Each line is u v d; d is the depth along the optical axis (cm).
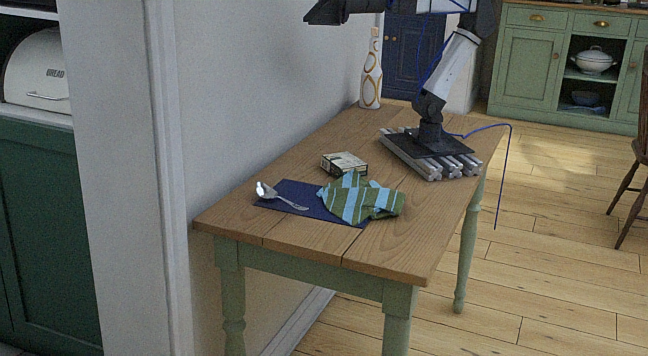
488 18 169.3
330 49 207.6
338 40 212.8
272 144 180.4
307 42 189.5
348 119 215.8
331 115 220.2
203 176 148.7
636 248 301.0
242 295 155.0
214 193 155.0
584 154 416.6
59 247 183.0
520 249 295.9
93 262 148.3
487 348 227.9
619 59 479.4
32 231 185.2
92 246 146.4
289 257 142.1
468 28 170.7
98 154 134.8
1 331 218.1
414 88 510.1
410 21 491.5
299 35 183.3
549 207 339.5
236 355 161.4
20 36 184.8
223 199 154.3
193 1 131.7
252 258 146.5
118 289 148.4
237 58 152.9
